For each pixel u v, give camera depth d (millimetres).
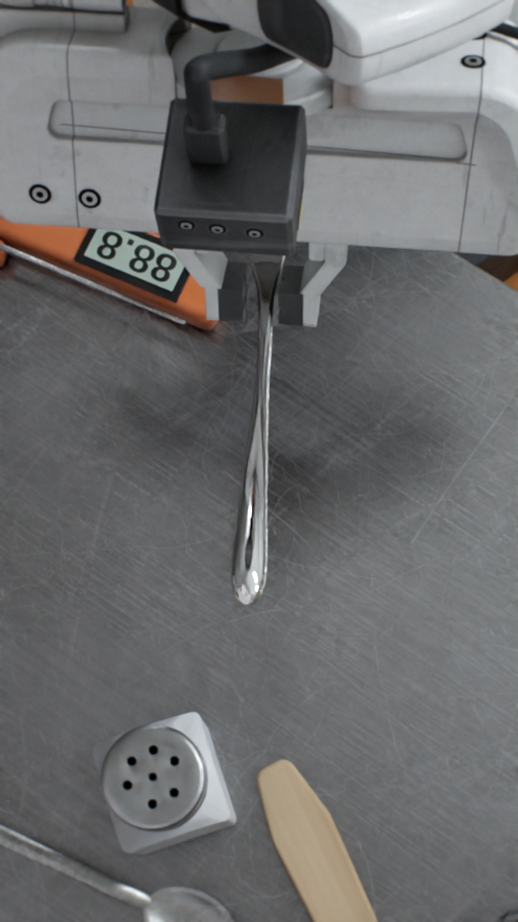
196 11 490
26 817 698
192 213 481
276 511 730
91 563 727
